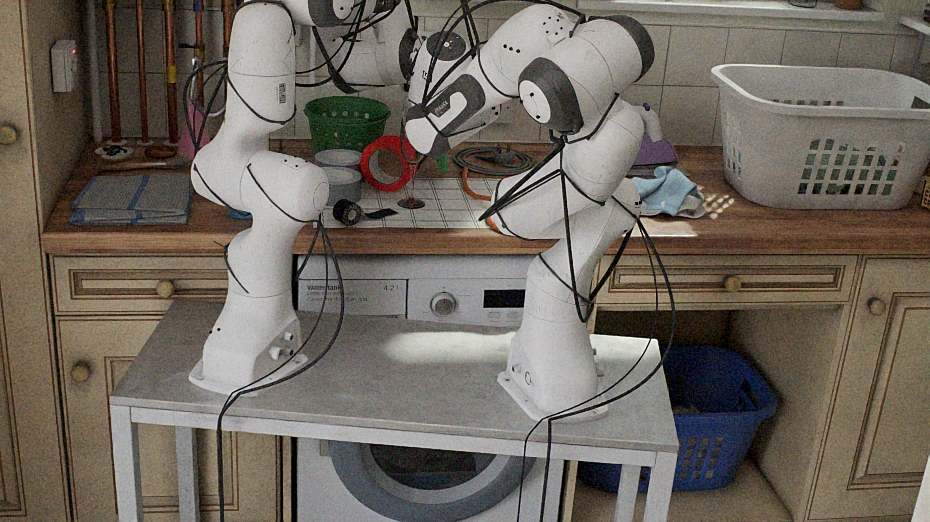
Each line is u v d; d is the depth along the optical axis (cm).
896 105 273.0
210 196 194.7
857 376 258.6
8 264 218.9
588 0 273.3
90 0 252.2
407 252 226.3
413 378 203.6
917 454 270.7
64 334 226.5
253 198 189.7
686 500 280.0
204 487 245.8
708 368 303.3
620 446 189.6
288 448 243.6
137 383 195.6
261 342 196.5
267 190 187.9
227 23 256.8
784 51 287.2
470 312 235.4
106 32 253.9
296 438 254.4
